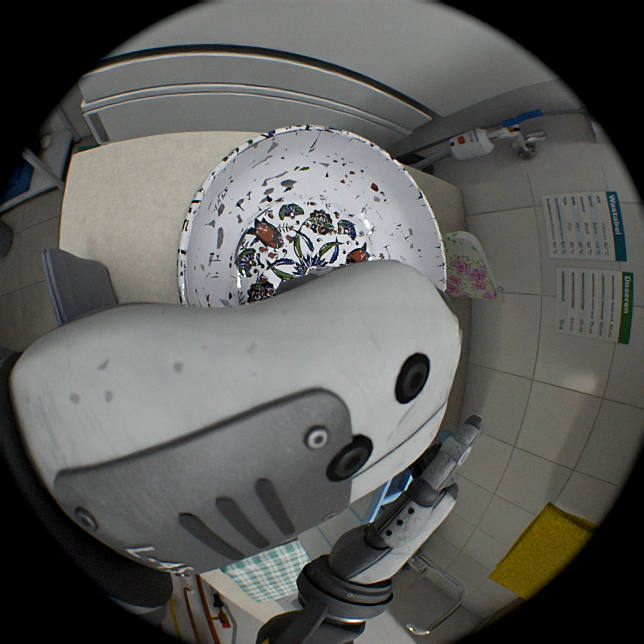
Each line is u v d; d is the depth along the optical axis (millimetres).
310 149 187
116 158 139
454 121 329
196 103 225
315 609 64
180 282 129
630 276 124
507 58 96
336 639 50
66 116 304
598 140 92
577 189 172
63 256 83
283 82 223
